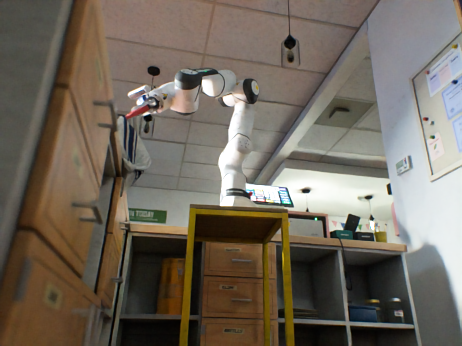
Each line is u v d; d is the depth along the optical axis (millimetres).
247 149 1665
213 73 1596
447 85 2232
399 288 2105
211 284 1812
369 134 4878
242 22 3320
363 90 4044
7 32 463
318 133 4865
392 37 2864
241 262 1886
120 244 1417
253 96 1797
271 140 5209
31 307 431
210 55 3688
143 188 6847
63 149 485
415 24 2615
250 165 5960
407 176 2501
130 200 6708
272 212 1450
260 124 4832
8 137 411
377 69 3012
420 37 2545
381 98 2905
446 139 2187
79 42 516
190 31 3424
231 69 3879
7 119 419
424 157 2331
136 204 6701
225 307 1784
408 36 2673
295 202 6782
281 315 1959
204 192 7048
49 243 475
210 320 1748
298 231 2066
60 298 562
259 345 1750
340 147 5206
